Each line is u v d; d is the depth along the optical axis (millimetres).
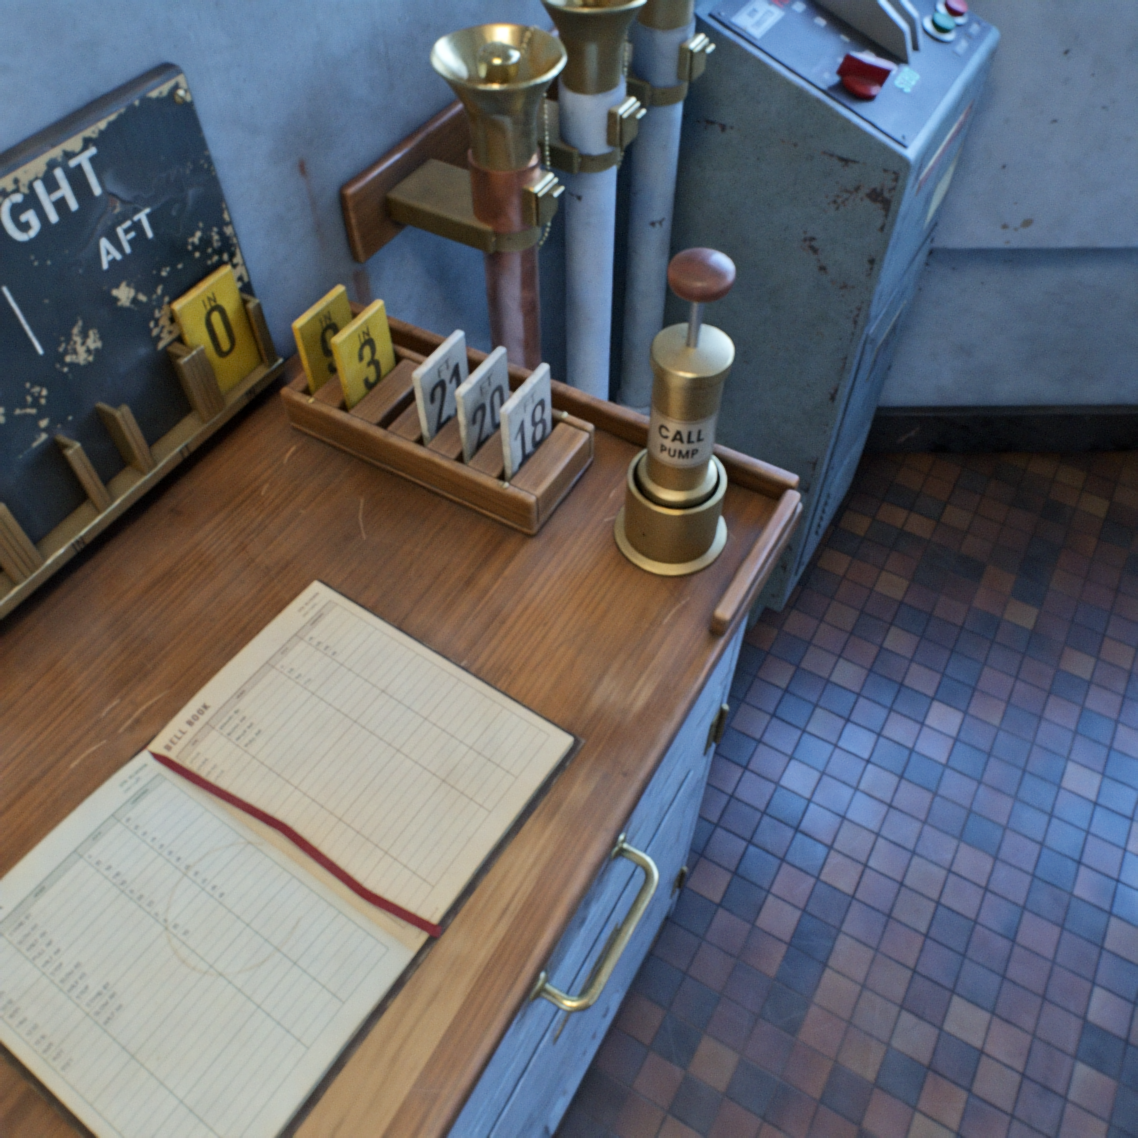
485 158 740
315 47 698
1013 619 1723
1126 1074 1277
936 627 1713
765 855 1461
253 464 727
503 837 545
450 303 999
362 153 787
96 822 544
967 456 1969
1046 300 1705
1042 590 1761
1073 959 1366
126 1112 456
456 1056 479
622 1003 1334
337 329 717
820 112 996
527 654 623
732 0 1018
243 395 726
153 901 517
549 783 564
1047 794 1519
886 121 996
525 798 551
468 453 677
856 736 1583
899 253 1153
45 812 558
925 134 1012
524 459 676
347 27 717
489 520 692
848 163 1019
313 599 638
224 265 676
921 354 1801
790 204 1087
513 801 550
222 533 686
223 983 491
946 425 1912
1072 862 1452
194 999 486
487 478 663
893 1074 1278
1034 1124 1242
